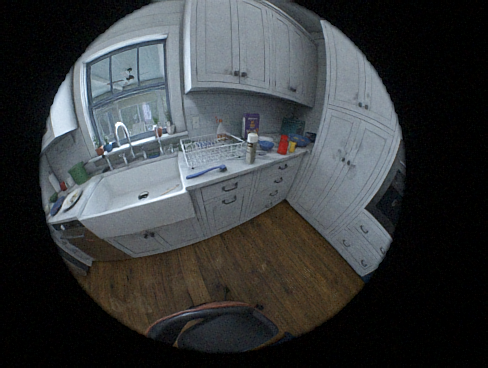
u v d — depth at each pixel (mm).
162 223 590
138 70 549
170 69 617
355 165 531
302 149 974
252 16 304
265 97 1123
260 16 305
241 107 1093
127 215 446
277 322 289
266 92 757
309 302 358
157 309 386
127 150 807
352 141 515
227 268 832
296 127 1208
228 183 717
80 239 321
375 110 229
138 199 757
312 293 429
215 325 214
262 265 827
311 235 996
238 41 442
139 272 666
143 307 352
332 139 698
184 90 785
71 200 309
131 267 682
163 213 553
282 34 448
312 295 410
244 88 674
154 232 658
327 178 829
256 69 620
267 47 515
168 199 521
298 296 461
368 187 416
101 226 381
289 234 1078
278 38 470
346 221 619
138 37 307
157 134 788
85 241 355
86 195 414
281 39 484
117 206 664
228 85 622
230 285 684
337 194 734
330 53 317
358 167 505
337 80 427
